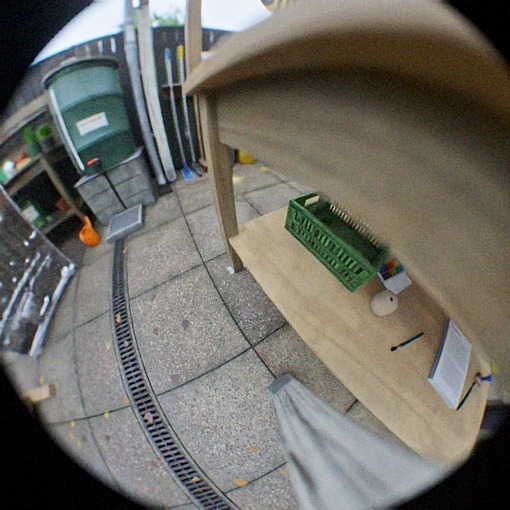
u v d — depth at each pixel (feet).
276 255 1.653
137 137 3.301
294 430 0.368
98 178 2.086
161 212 3.327
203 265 2.453
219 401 1.132
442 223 0.192
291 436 0.332
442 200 0.179
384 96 0.173
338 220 2.132
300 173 0.491
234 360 1.531
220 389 1.244
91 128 1.283
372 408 0.609
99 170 1.961
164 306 1.868
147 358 1.294
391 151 0.229
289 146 0.468
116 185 2.544
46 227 1.539
